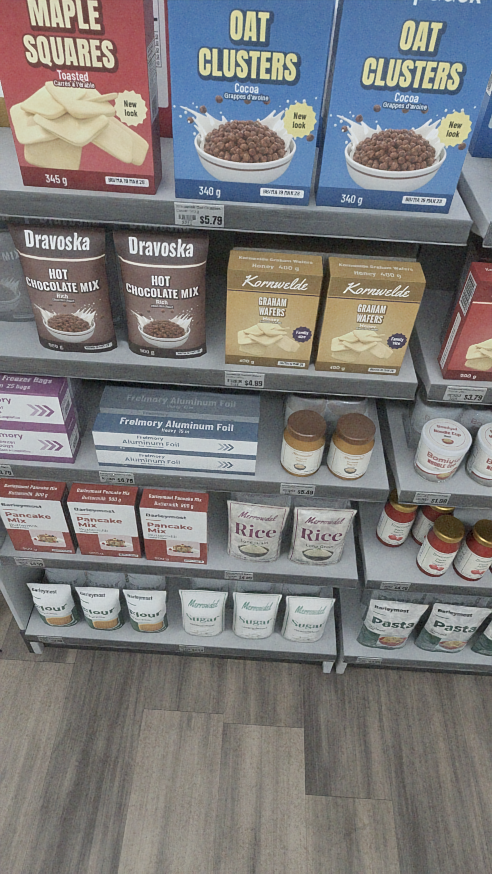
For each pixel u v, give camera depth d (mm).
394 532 1460
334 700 1727
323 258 973
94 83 740
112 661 1777
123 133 781
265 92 734
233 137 773
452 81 719
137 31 698
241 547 1404
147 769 1579
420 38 689
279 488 1204
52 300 968
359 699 1732
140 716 1672
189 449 1154
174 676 1754
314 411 1203
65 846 1452
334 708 1711
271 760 1607
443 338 1110
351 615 1755
